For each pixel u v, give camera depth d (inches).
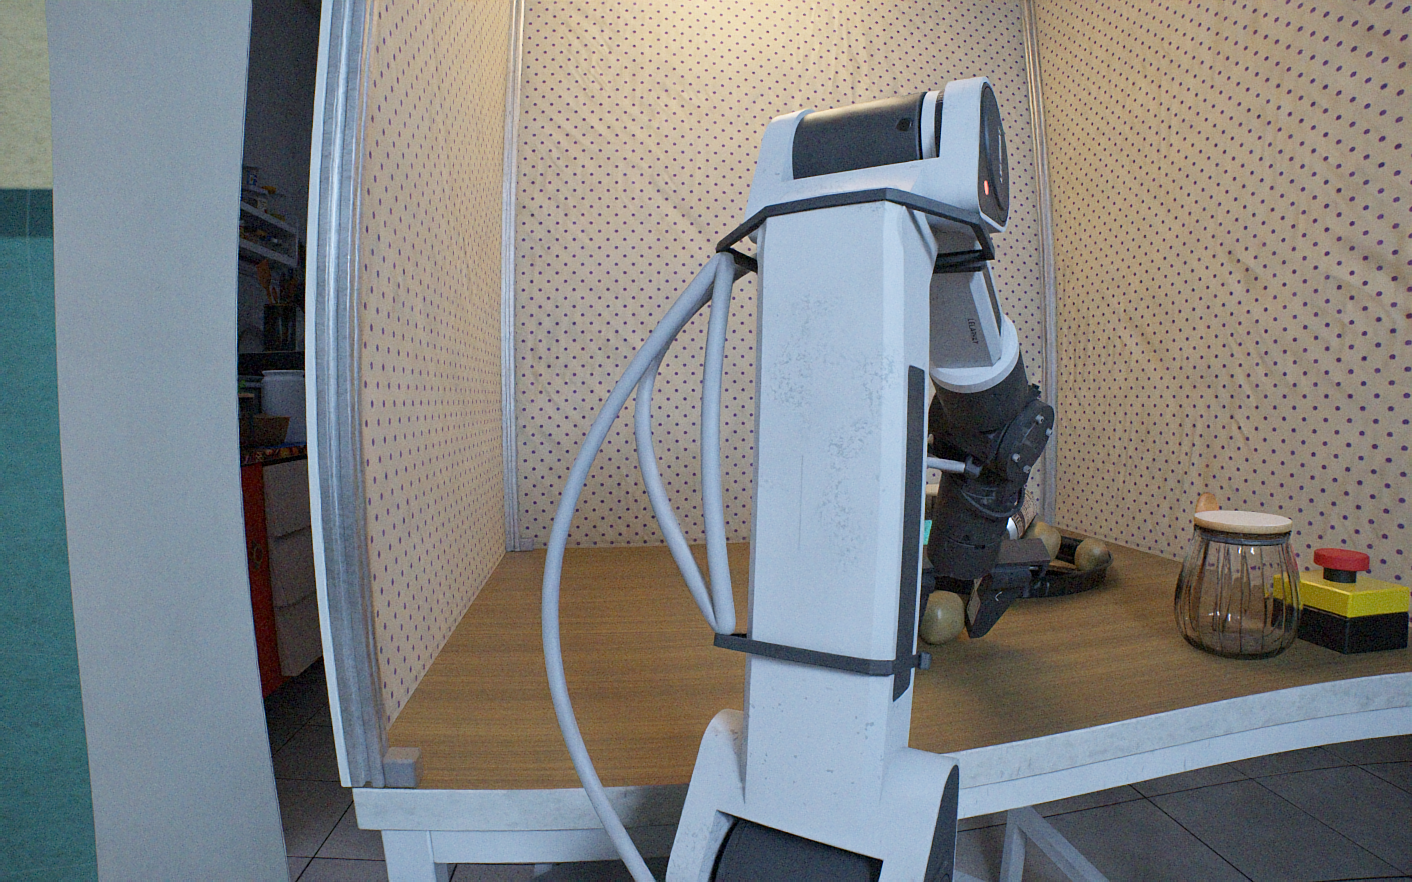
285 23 97.19
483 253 33.54
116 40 11.31
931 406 19.00
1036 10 42.75
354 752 14.07
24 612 10.31
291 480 69.76
